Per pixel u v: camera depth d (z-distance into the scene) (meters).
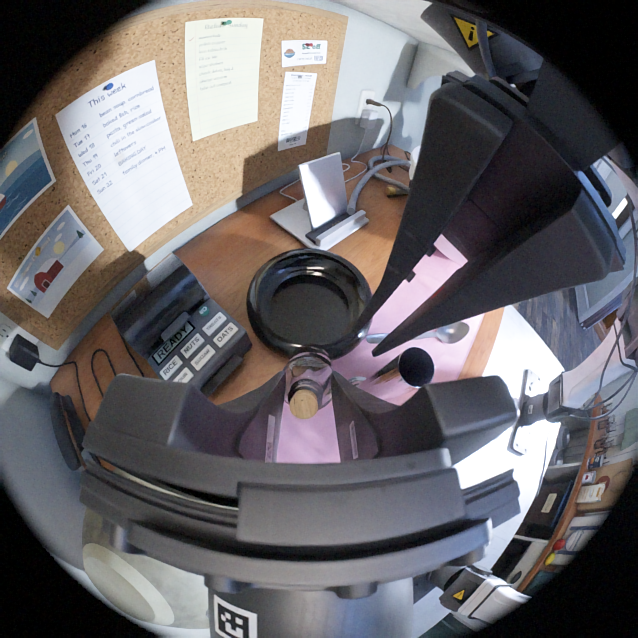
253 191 0.448
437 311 0.086
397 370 0.163
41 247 0.141
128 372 0.283
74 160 0.121
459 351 0.351
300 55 0.222
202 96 0.196
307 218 0.435
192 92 0.180
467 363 0.343
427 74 0.393
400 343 0.106
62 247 0.174
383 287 0.098
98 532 0.056
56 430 0.166
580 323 1.477
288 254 0.347
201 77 0.168
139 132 0.172
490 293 0.066
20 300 0.133
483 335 0.371
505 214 0.062
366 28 0.217
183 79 0.154
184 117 0.206
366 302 0.322
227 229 0.421
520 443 0.312
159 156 0.224
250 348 0.324
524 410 0.339
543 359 0.417
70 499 0.130
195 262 0.381
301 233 0.415
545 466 0.286
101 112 0.107
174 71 0.135
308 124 0.381
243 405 0.077
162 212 0.295
